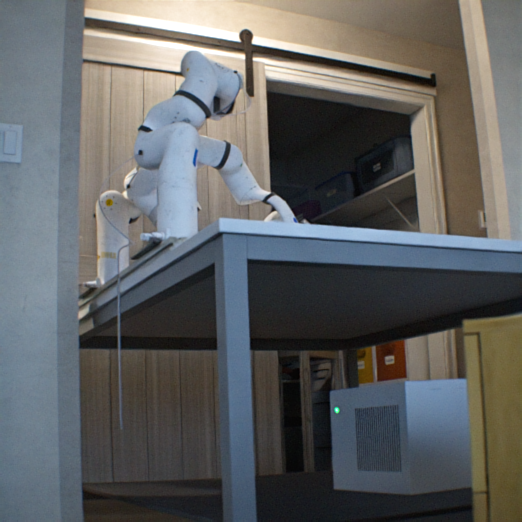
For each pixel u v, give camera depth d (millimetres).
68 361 2201
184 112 2024
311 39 4131
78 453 2161
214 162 2466
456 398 2027
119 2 3697
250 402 1445
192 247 1604
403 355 4206
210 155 2465
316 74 4080
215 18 3906
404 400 1971
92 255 3360
